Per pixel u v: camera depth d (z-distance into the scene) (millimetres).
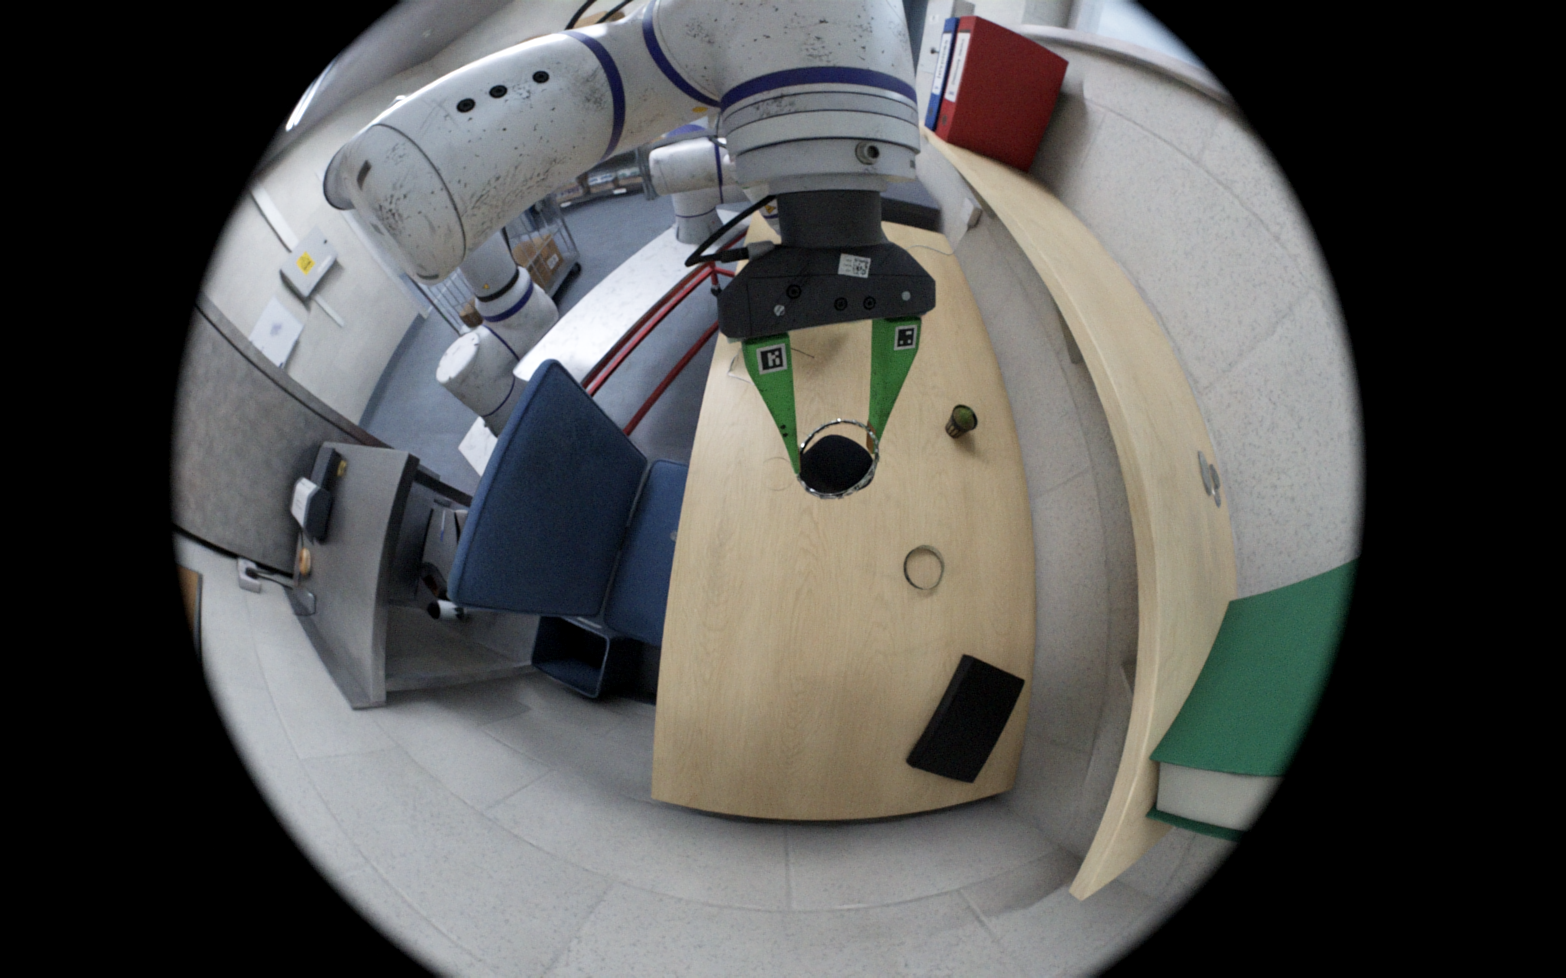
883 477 554
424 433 1483
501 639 887
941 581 488
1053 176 320
